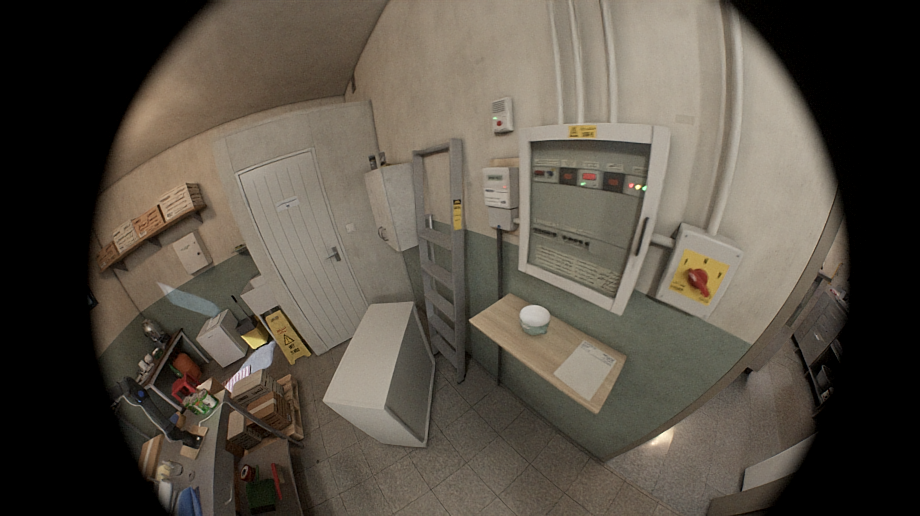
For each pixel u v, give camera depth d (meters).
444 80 0.678
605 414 0.754
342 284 1.827
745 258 0.221
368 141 1.470
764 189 0.144
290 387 1.364
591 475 0.822
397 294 2.310
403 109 1.012
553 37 0.297
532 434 1.148
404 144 1.183
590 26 0.238
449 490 0.877
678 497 0.478
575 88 0.352
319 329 1.793
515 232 0.788
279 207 1.204
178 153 0.734
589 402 0.485
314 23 0.533
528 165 0.506
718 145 0.194
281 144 1.020
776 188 0.120
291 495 0.584
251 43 0.400
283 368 1.678
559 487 0.810
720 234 0.261
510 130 0.583
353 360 0.949
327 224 1.536
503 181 0.645
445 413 1.354
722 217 0.246
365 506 0.745
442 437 1.193
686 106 0.208
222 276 1.608
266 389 1.092
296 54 0.747
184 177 0.899
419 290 2.220
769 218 0.152
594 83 0.332
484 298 1.207
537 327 0.686
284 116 0.934
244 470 0.563
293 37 0.563
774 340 0.611
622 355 0.594
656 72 0.213
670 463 0.683
